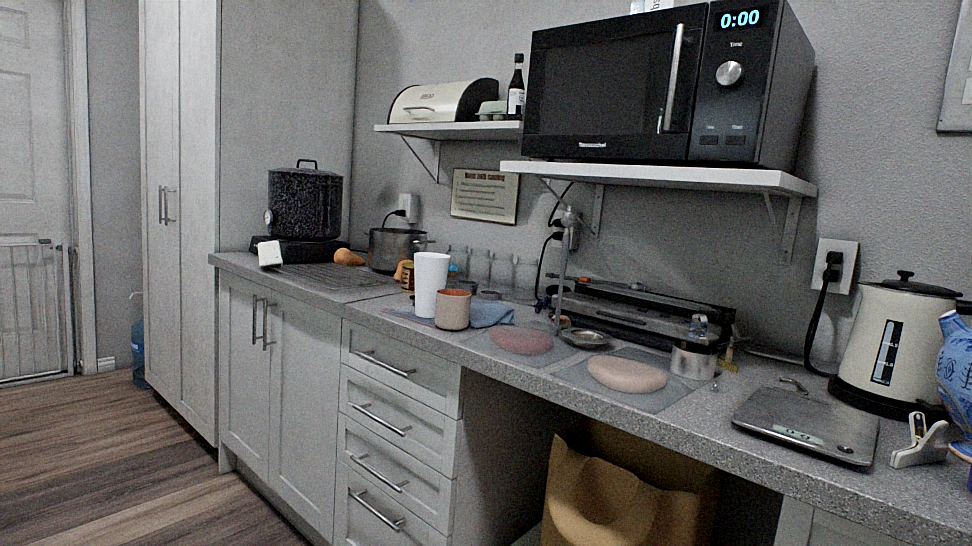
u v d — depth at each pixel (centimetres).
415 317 119.5
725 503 129.3
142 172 241.2
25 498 176.6
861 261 107.6
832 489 60.8
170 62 208.0
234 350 186.1
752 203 121.0
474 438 115.0
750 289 122.5
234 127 187.0
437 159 190.6
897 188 102.9
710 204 127.4
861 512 59.0
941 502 58.2
